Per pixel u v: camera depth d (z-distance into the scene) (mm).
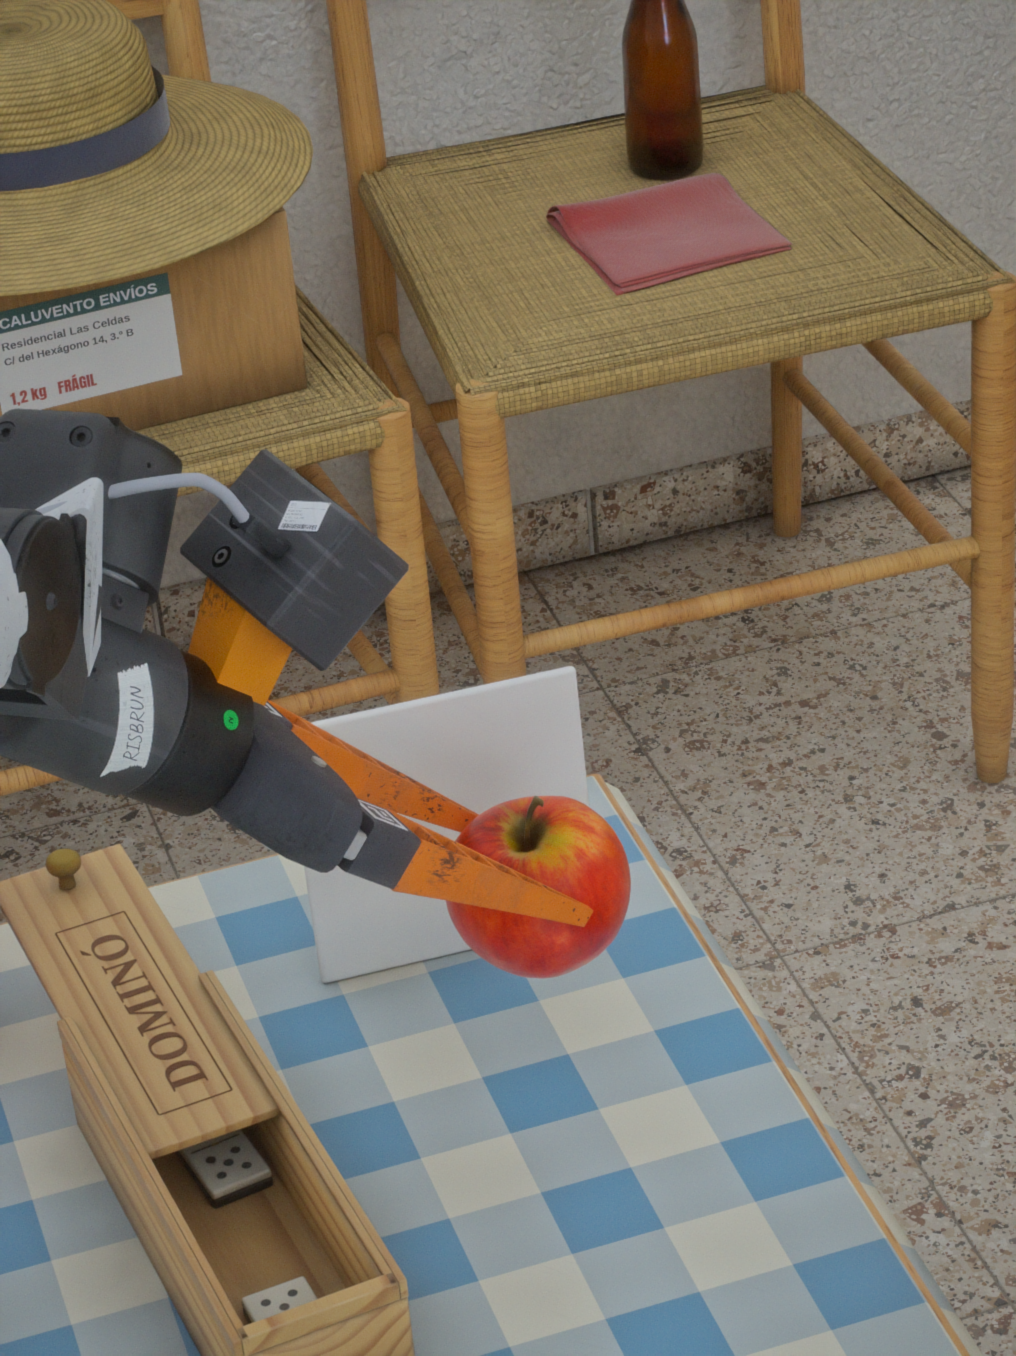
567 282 2497
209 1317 1118
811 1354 1136
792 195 2593
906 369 2656
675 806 2694
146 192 2292
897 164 2922
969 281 2446
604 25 2765
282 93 2705
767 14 2727
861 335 2427
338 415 2348
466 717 1287
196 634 1125
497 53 2747
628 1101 1252
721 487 3029
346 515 1091
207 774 1107
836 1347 1138
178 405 2357
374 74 2657
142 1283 1190
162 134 2336
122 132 2293
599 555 3029
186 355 2340
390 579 1104
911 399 3054
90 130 2277
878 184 2594
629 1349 1144
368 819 1115
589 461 2978
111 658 1074
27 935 1290
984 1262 2233
